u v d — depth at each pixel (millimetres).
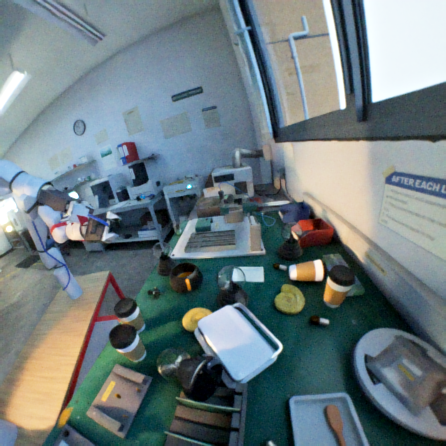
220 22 1294
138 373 310
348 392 151
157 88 1978
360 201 359
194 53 1602
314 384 189
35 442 236
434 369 91
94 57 1752
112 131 2489
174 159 2430
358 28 187
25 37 956
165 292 562
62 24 804
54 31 1050
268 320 354
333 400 151
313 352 241
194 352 339
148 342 393
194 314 425
